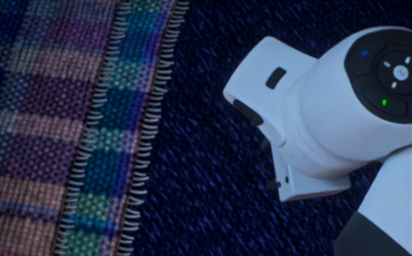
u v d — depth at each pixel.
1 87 1.130
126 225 1.073
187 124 1.135
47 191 1.070
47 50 1.158
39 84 1.135
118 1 1.194
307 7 1.225
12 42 1.160
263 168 1.117
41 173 1.080
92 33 1.170
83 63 1.149
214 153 1.121
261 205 1.096
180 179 1.103
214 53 1.183
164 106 1.144
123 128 1.118
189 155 1.117
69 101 1.124
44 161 1.087
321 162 0.639
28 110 1.118
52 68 1.146
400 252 0.549
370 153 0.581
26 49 1.157
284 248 1.075
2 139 1.098
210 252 1.066
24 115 1.115
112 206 1.073
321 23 1.215
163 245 1.065
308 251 1.075
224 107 1.149
